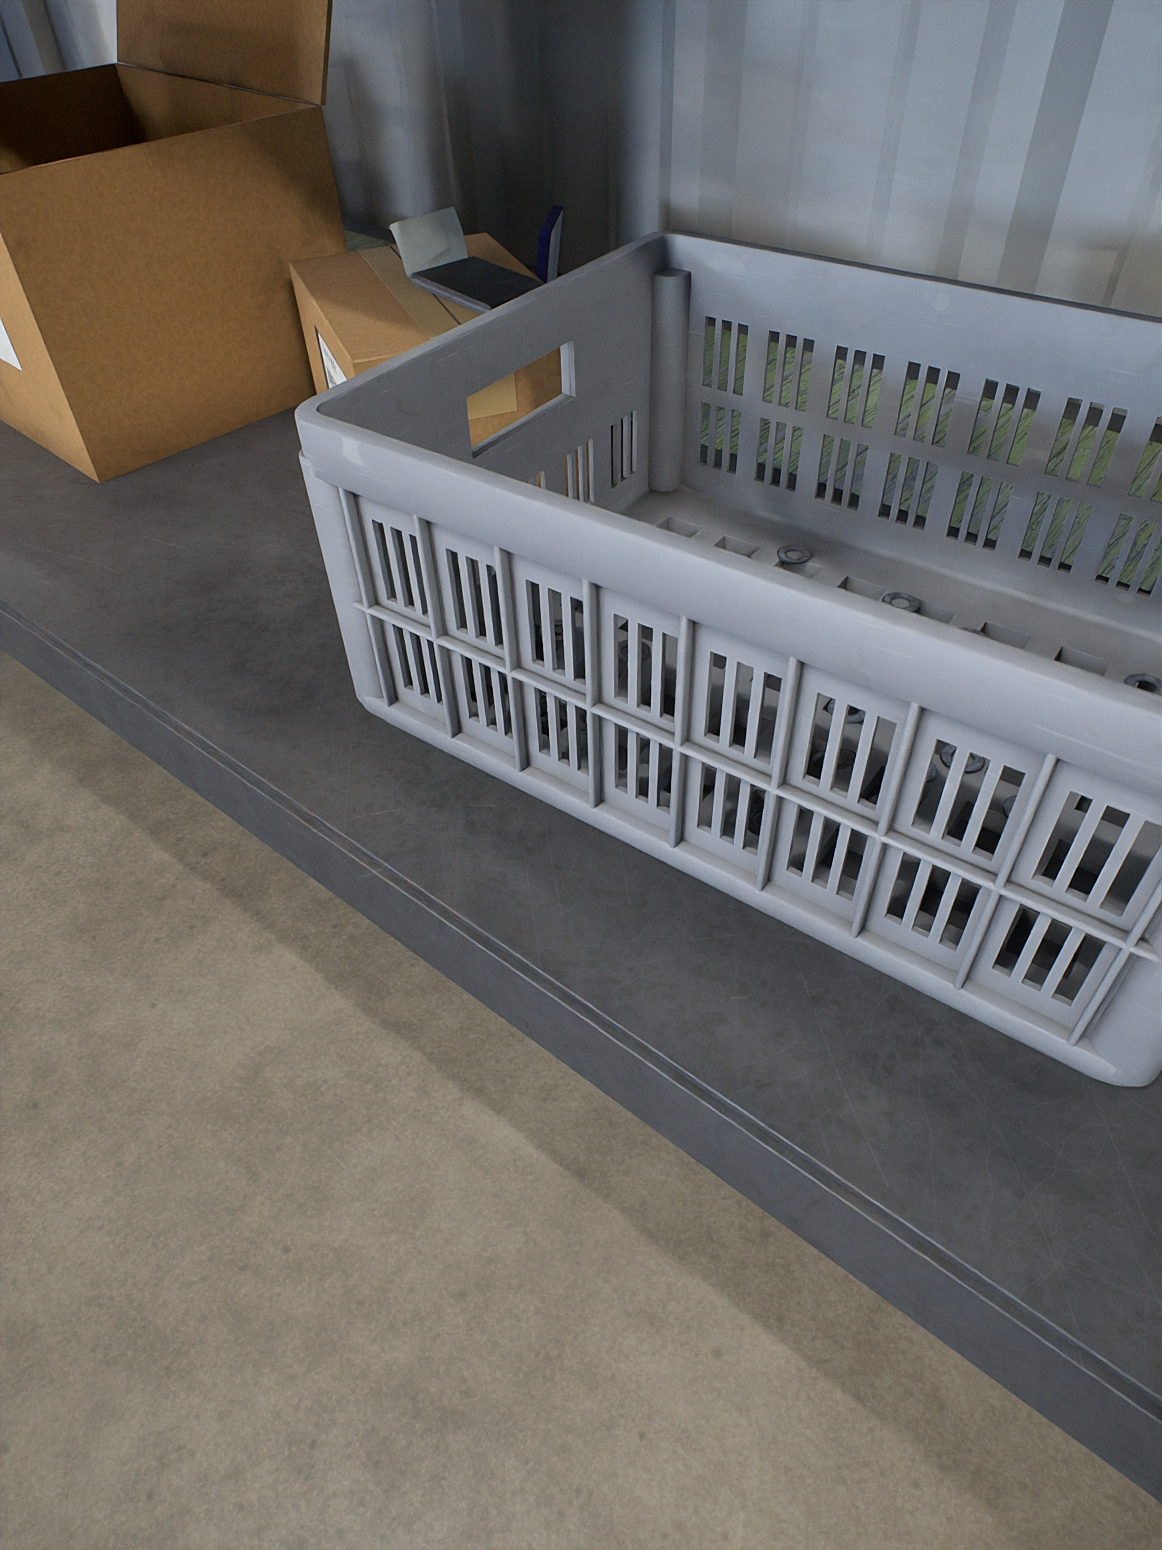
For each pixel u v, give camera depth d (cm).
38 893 78.1
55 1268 57.8
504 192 113.5
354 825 48.1
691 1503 49.1
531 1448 50.9
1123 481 51.3
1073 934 33.9
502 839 47.2
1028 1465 49.9
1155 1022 33.2
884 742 49.6
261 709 54.5
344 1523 48.9
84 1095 65.6
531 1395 52.6
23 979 72.3
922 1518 48.5
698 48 89.1
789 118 89.3
